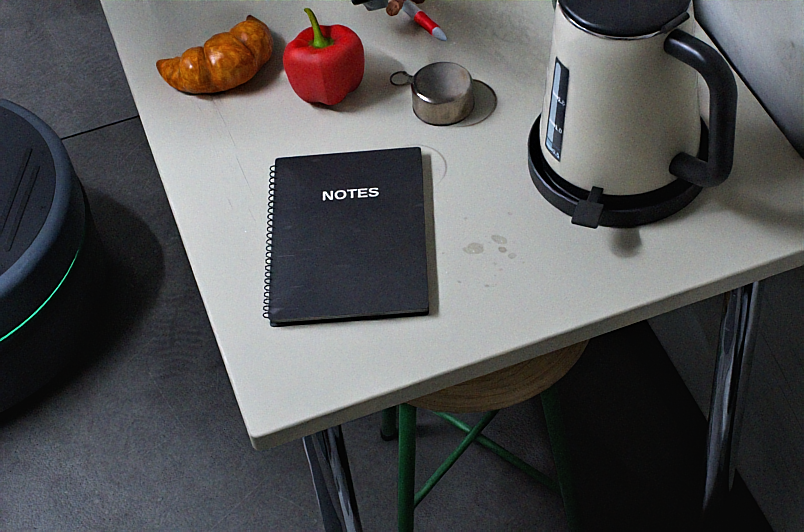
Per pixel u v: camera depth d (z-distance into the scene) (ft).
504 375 5.442
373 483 6.903
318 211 4.687
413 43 5.233
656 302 4.400
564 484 6.107
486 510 6.759
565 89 4.363
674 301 4.430
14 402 7.216
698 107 4.518
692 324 6.375
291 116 5.040
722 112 4.141
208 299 4.538
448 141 4.900
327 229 4.634
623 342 7.317
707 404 6.518
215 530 6.807
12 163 7.278
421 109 4.928
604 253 4.529
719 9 5.078
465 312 4.422
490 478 6.868
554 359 5.470
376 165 4.799
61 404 7.350
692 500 6.706
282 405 4.255
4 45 9.202
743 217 4.578
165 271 7.869
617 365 7.229
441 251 4.588
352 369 4.318
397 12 5.236
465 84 4.907
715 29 5.163
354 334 4.402
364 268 4.516
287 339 4.411
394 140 4.923
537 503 6.761
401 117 4.992
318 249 4.582
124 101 8.773
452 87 4.898
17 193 7.139
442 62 4.988
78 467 7.096
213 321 4.480
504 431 7.032
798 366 5.395
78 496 6.989
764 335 5.619
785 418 5.679
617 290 4.430
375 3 5.136
